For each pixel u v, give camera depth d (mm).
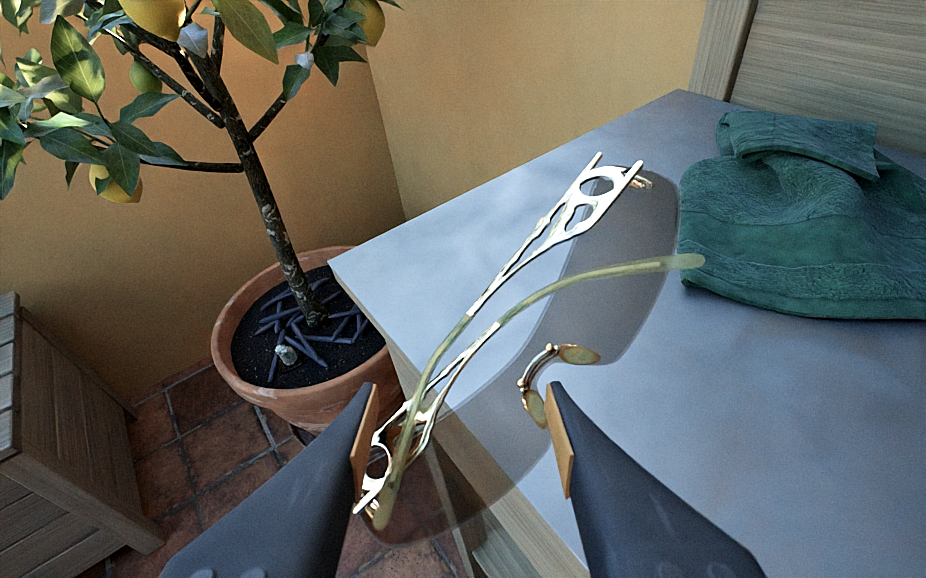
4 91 458
